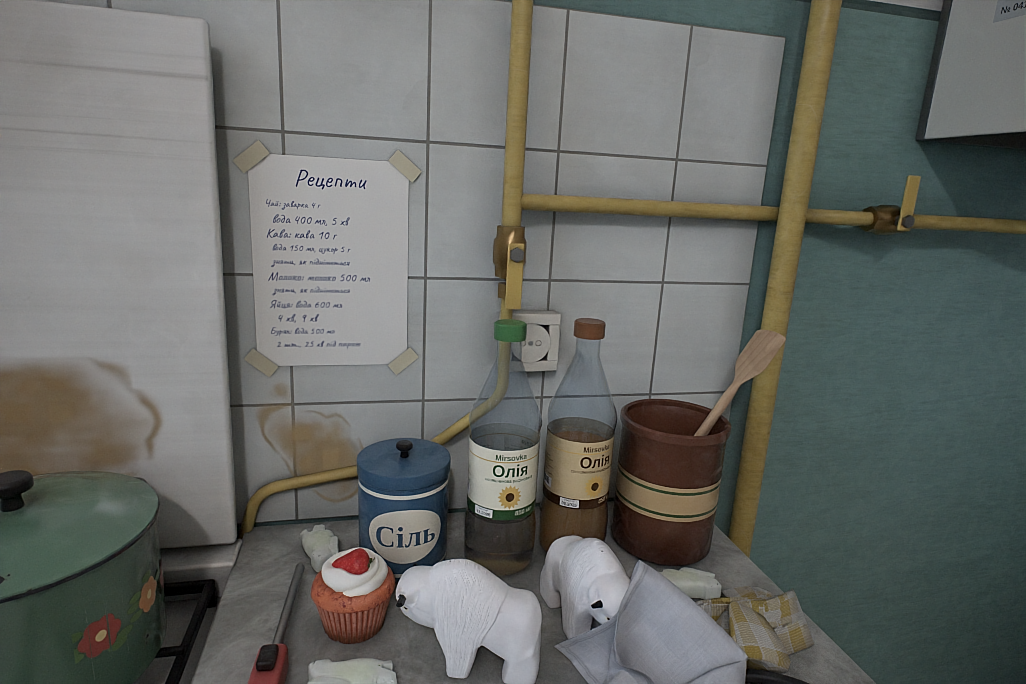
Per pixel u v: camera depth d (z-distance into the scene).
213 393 0.621
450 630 0.501
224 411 0.627
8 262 0.555
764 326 0.772
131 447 0.614
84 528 0.459
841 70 0.755
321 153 0.640
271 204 0.640
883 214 0.758
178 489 0.633
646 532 0.682
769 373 0.777
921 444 0.939
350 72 0.627
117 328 0.588
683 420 0.753
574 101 0.686
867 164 0.796
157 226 0.577
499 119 0.672
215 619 0.568
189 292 0.595
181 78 0.556
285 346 0.678
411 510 0.614
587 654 0.533
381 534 0.620
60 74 0.534
